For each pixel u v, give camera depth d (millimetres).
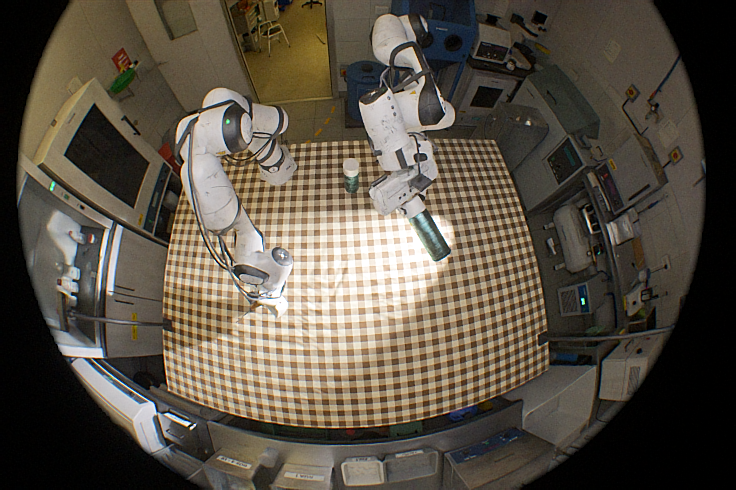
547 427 437
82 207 571
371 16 1710
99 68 818
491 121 1582
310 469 352
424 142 519
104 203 746
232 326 685
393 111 448
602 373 414
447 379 605
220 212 417
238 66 1944
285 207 949
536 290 759
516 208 964
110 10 668
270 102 2554
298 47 3276
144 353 744
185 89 1915
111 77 993
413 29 627
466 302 760
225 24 1497
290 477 282
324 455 418
